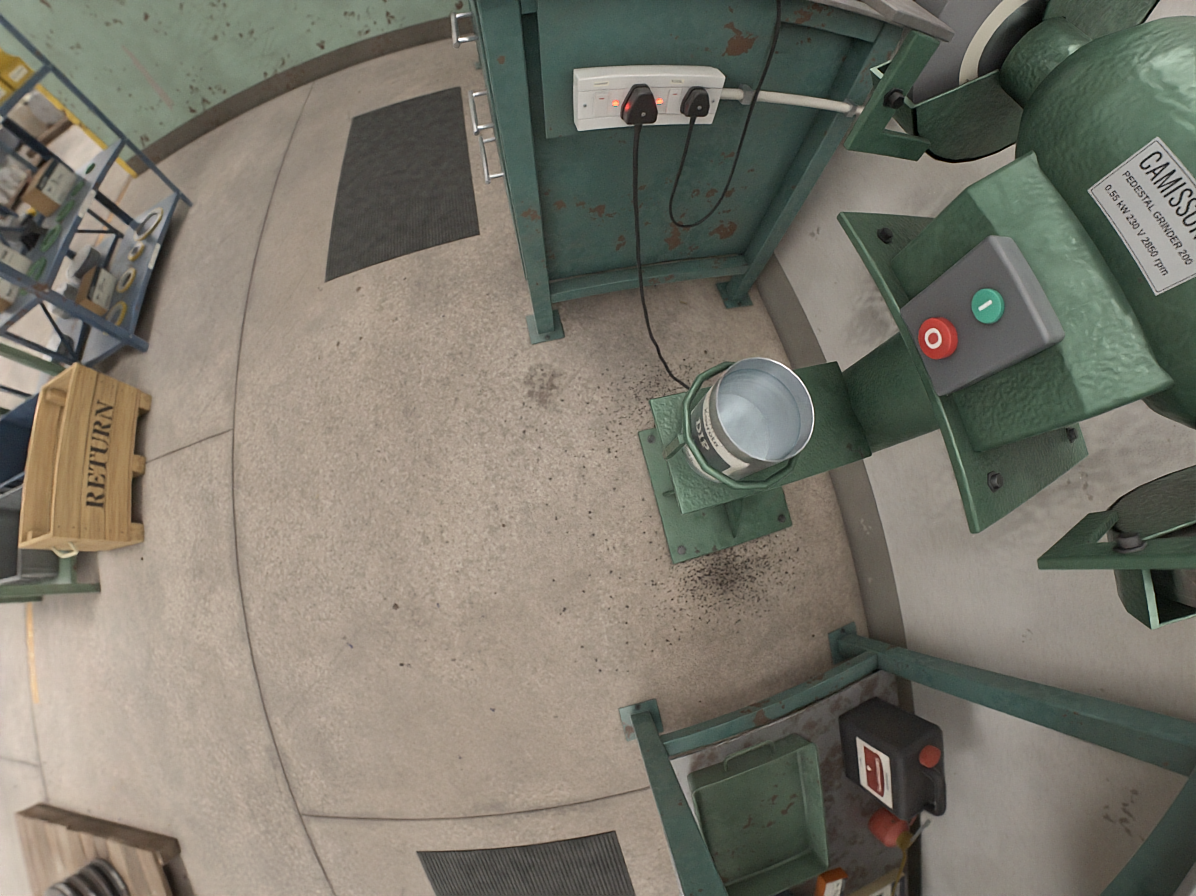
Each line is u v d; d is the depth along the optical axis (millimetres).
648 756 647
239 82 1359
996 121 166
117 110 1058
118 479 856
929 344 200
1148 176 66
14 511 757
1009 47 113
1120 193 80
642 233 840
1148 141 61
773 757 619
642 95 396
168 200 1200
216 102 1390
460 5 1464
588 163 617
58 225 677
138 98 1081
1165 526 89
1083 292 115
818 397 391
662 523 975
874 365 348
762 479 368
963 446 209
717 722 714
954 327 183
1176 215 61
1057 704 283
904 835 509
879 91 156
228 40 1105
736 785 654
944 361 198
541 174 620
